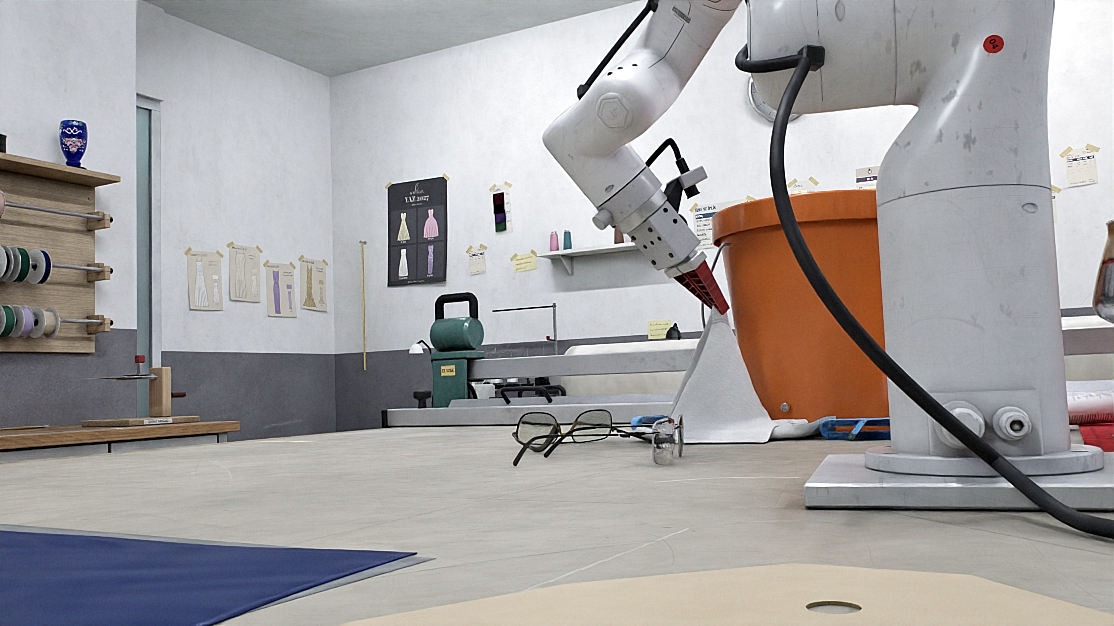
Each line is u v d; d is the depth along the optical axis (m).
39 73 2.791
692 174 1.069
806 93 0.557
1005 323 0.496
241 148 4.973
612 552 0.379
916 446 0.519
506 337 4.938
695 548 0.382
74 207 2.843
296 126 5.349
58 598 0.326
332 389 5.465
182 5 4.520
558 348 4.786
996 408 0.490
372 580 0.341
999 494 0.450
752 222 1.083
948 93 0.513
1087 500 0.437
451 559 0.377
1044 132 0.518
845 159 4.140
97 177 2.784
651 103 0.953
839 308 0.430
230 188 4.888
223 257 4.816
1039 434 0.482
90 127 2.928
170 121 4.581
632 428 1.258
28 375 2.700
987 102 0.504
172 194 4.562
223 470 0.875
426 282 5.185
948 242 0.507
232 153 4.916
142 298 4.399
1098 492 0.436
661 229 1.029
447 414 1.706
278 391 5.090
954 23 0.513
